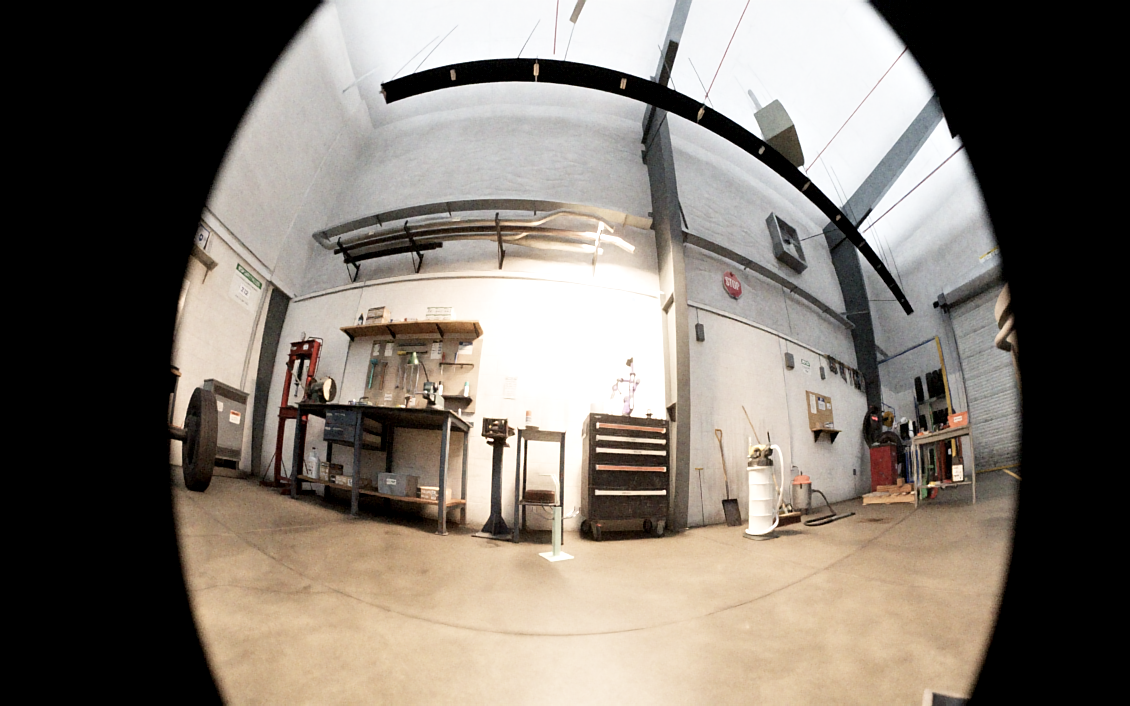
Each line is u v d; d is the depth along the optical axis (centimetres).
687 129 429.4
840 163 352.3
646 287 364.6
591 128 402.9
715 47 260.5
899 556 78.8
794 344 400.6
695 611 94.1
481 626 77.2
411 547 144.9
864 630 46.1
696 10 208.1
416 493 208.7
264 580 39.6
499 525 229.9
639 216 353.9
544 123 385.0
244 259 116.2
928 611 32.2
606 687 55.0
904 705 16.6
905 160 198.8
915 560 65.1
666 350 334.4
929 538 76.6
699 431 332.8
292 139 129.7
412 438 265.1
